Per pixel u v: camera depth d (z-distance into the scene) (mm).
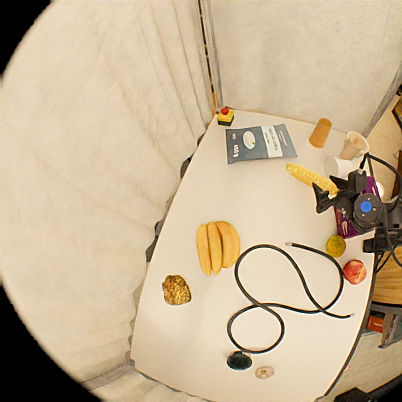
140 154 398
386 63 348
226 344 347
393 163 1715
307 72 567
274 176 647
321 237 519
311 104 712
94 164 252
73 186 209
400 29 170
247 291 447
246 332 372
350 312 360
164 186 562
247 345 344
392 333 371
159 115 456
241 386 230
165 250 517
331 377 194
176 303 401
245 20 417
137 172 417
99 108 228
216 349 335
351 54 405
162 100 431
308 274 460
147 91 367
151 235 518
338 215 519
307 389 179
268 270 479
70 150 184
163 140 514
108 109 249
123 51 225
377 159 240
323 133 633
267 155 658
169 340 341
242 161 687
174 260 500
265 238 532
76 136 192
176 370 262
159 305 413
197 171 672
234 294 443
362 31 292
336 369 218
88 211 248
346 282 425
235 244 494
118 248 367
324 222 545
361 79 471
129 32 203
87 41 114
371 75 430
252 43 515
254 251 513
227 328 373
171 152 585
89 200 254
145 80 339
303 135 752
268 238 532
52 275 117
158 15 243
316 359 276
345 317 344
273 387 217
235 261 478
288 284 450
